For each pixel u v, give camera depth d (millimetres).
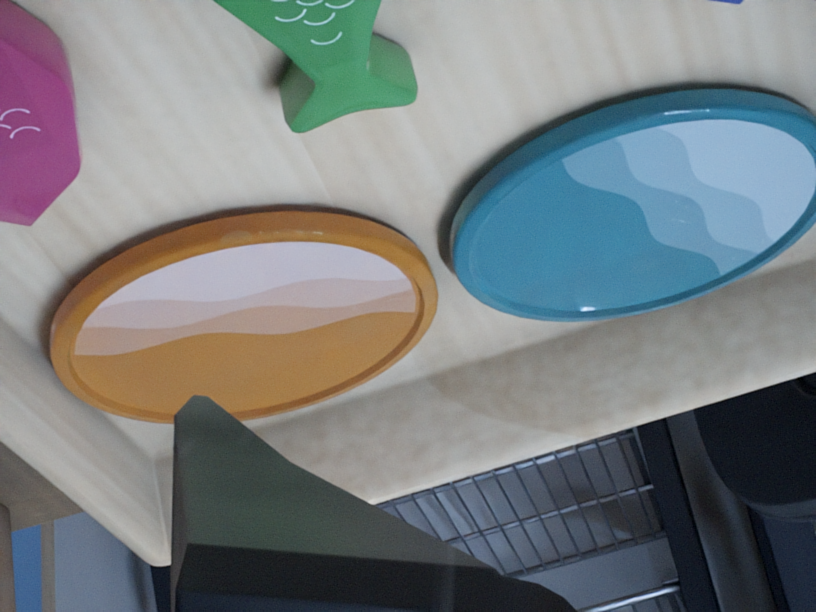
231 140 465
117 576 2021
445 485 2147
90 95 439
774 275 570
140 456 588
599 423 567
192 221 491
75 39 421
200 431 193
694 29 463
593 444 2128
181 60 435
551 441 569
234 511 156
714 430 1117
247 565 141
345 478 579
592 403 569
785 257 569
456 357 582
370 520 157
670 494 1921
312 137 470
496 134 485
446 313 558
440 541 151
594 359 574
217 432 193
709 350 566
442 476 574
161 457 597
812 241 564
